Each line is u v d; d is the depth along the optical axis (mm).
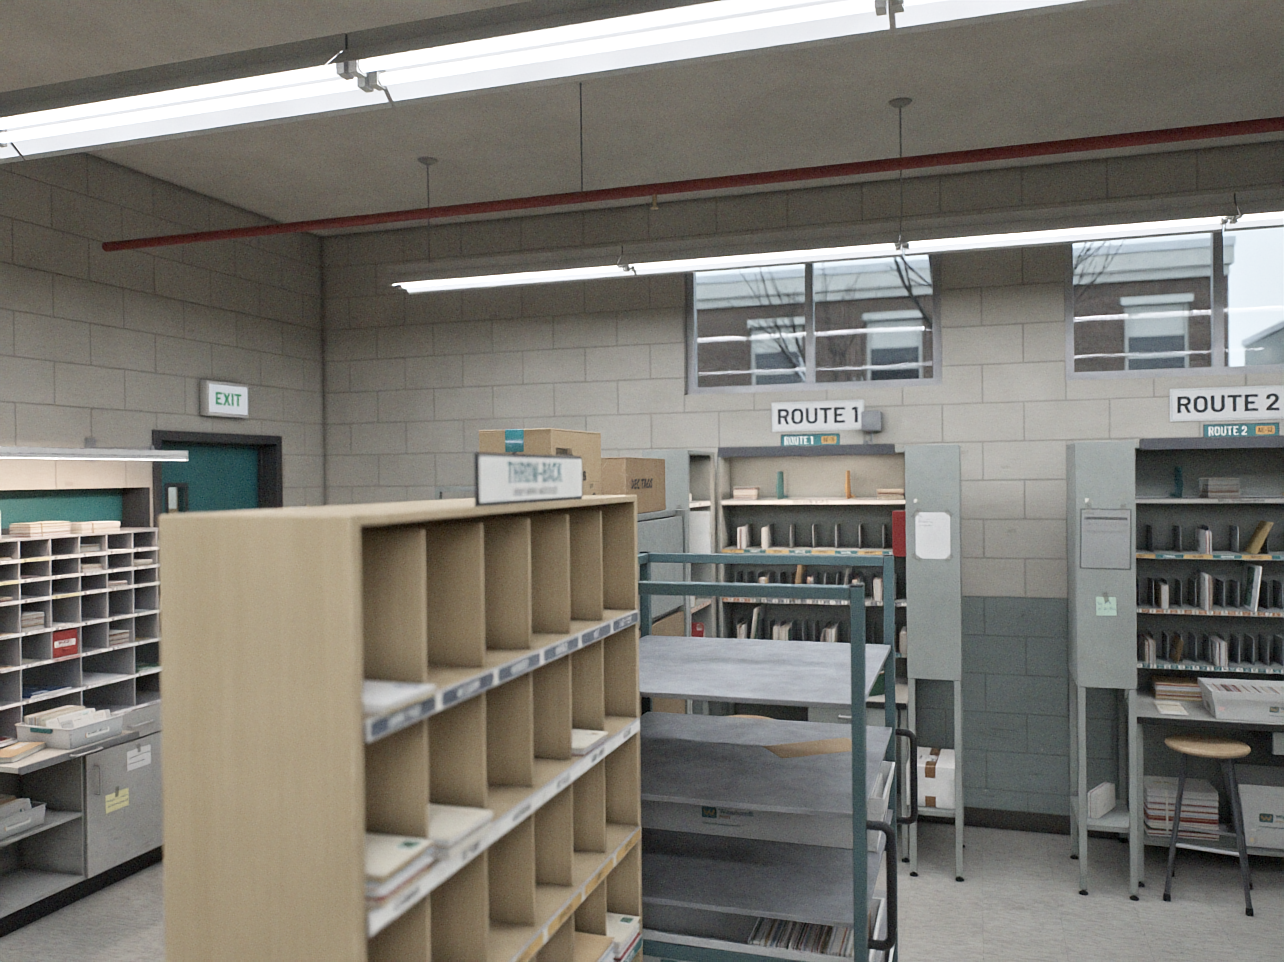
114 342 4930
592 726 1793
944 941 3995
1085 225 3915
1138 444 4806
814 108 4319
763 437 5612
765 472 5600
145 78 2541
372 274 6383
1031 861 4802
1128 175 5026
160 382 5206
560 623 1647
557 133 4594
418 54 2303
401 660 1222
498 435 2375
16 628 4181
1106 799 4581
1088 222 3926
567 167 5102
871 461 5420
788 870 2147
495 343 6120
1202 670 4733
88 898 4509
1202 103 4316
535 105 4244
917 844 5039
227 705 1104
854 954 1870
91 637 4628
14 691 4188
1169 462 4972
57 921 4277
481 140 4677
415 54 2306
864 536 5435
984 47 3718
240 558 1097
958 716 4573
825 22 2171
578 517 1798
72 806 4474
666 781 2102
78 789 4462
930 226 4161
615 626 1801
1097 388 5079
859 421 5443
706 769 2184
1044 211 4025
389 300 6347
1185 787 4741
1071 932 4060
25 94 2665
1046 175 5144
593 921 1796
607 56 2329
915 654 4629
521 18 2217
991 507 5242
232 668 1101
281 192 5484
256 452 6068
